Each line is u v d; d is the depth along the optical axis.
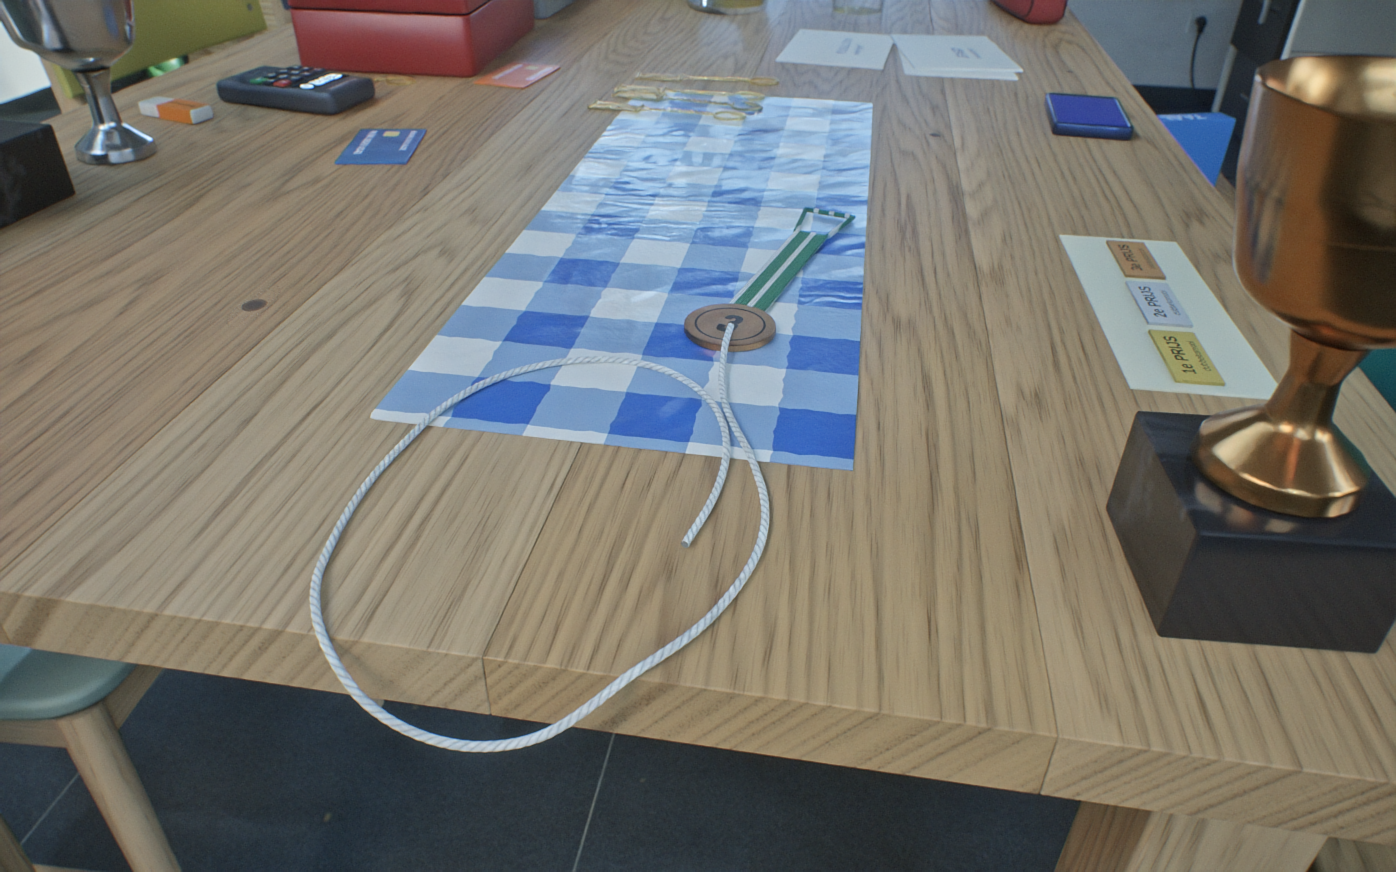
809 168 0.758
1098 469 0.431
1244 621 0.337
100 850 1.079
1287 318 0.295
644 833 1.108
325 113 0.851
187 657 0.359
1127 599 0.362
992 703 0.320
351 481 0.414
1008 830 1.119
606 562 0.374
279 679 0.358
